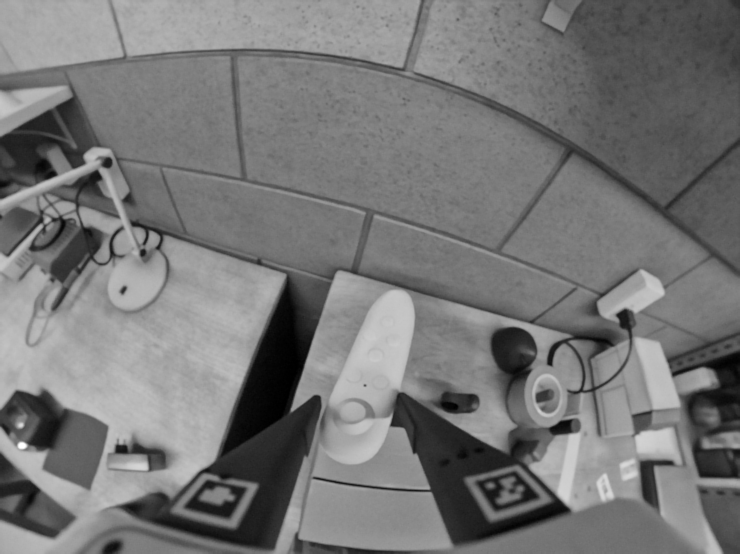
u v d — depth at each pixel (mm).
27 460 213
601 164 218
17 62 204
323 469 215
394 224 388
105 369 356
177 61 226
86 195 516
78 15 162
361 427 121
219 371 419
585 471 313
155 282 468
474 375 418
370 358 156
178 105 281
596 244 301
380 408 132
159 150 353
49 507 497
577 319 453
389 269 473
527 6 131
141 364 385
